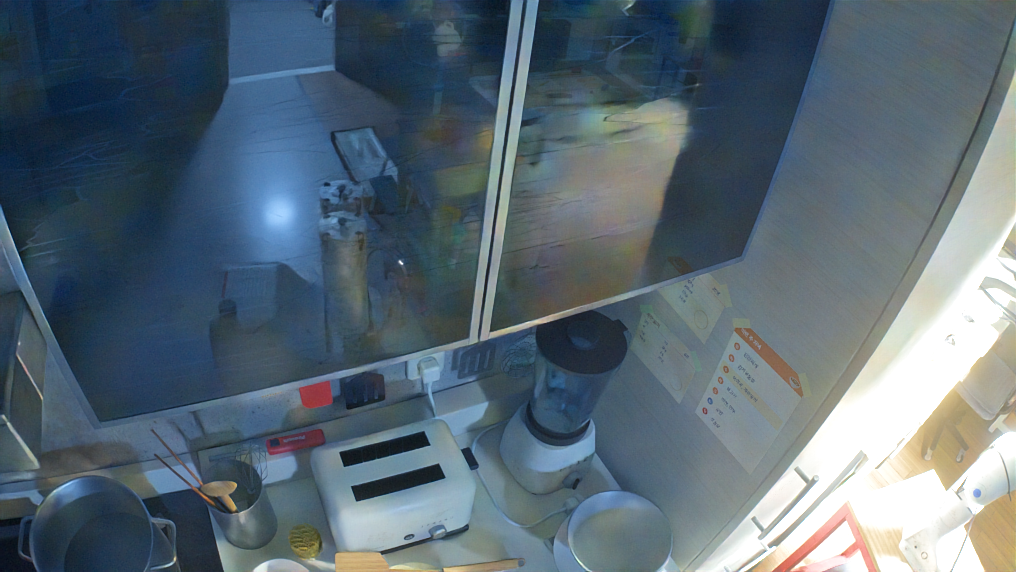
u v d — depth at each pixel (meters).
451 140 0.430
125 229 0.346
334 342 0.493
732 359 0.837
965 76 0.448
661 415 1.015
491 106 0.428
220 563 0.872
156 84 0.306
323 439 1.027
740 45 0.506
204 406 0.464
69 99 0.281
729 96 0.539
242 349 0.451
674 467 0.999
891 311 0.582
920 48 0.489
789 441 0.747
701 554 0.955
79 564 0.738
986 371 1.979
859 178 0.598
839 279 0.646
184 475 0.956
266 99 0.347
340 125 0.382
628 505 1.004
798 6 0.512
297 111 0.362
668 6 0.444
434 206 0.458
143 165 0.330
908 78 0.512
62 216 0.317
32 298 0.331
